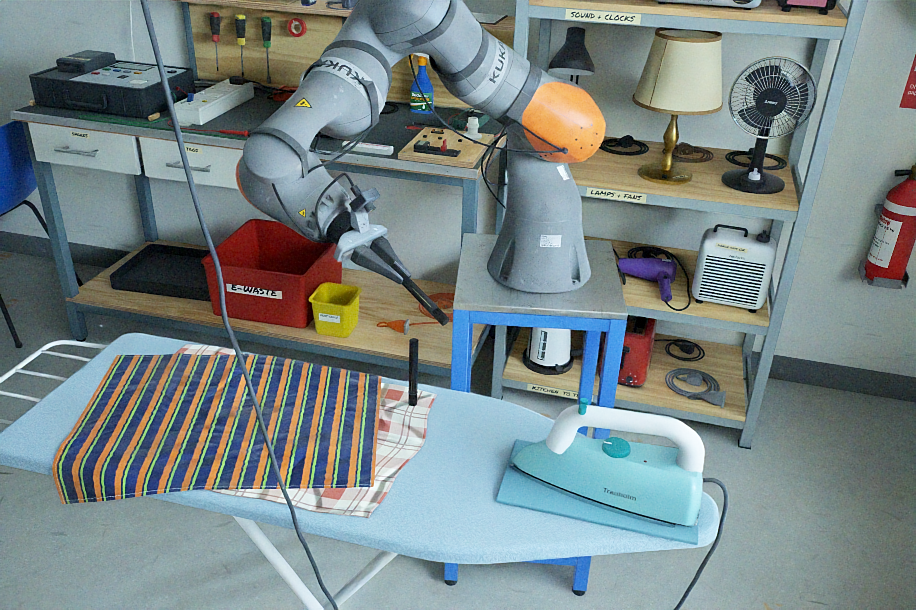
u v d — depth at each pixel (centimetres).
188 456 129.2
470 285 186.5
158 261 333.5
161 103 277.3
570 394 284.5
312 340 289.3
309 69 142.0
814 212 280.9
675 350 305.2
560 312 178.2
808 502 253.8
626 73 276.0
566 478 122.4
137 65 294.4
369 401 143.1
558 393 285.6
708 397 274.1
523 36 232.7
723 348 307.5
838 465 269.6
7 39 333.9
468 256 199.6
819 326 299.2
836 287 290.9
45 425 135.3
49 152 279.3
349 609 213.2
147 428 135.0
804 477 263.9
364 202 125.6
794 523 245.7
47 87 276.2
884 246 268.5
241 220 344.5
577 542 116.2
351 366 310.9
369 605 214.5
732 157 267.8
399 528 117.2
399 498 122.5
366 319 302.6
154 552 228.3
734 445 276.7
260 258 331.2
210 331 300.4
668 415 278.0
